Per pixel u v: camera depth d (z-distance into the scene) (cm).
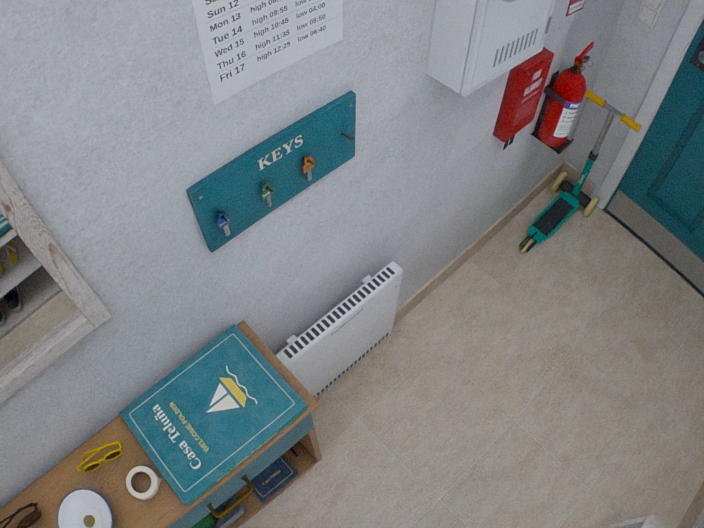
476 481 165.5
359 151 100.8
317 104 81.9
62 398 81.2
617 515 154.9
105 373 86.8
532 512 158.3
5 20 37.4
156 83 56.9
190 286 89.9
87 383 84.4
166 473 87.7
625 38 166.0
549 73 146.8
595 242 221.0
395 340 195.1
